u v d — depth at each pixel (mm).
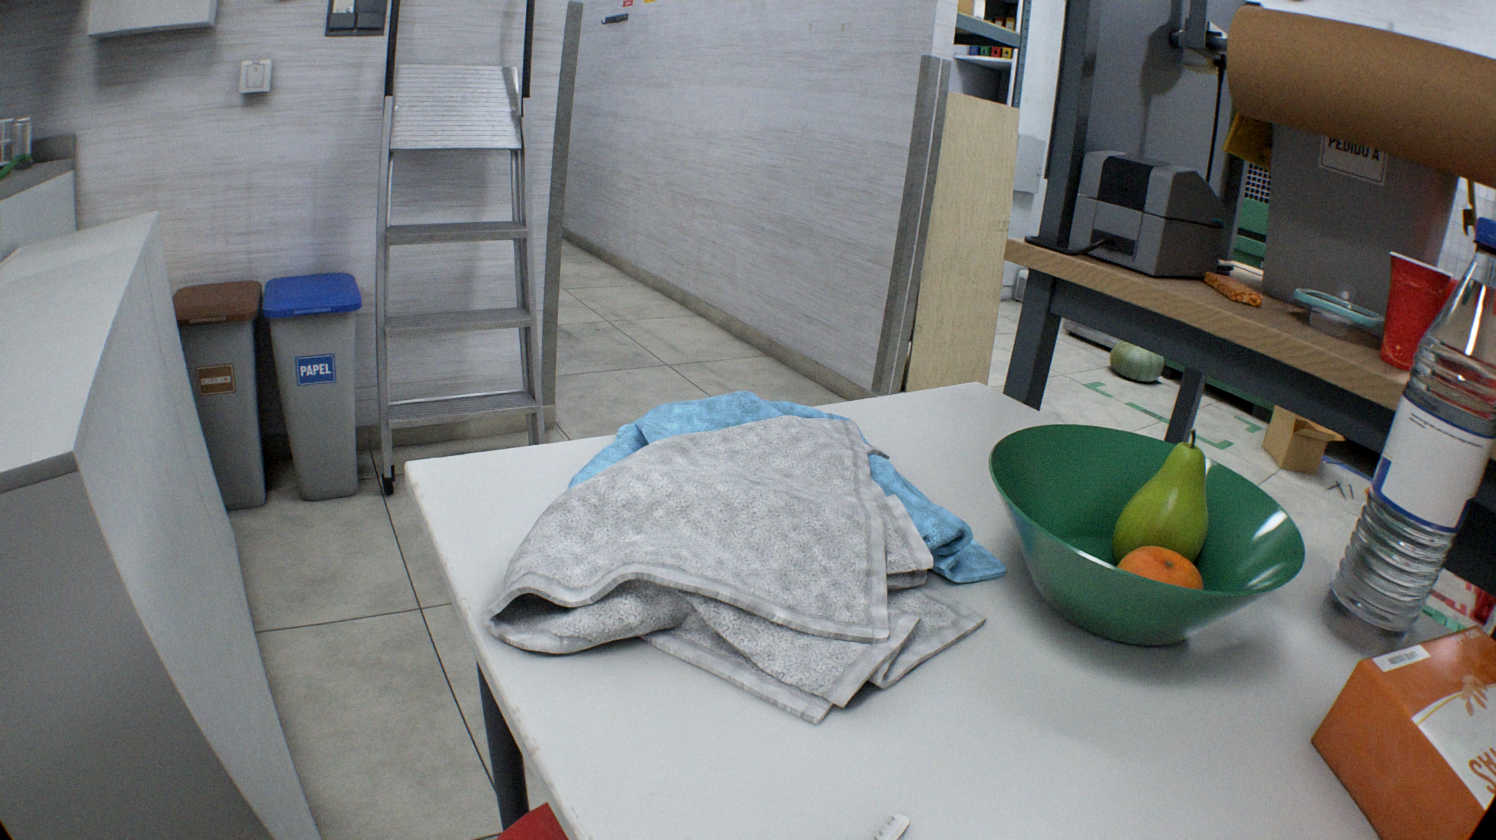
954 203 2681
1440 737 213
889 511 477
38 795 345
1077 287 839
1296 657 380
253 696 843
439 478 513
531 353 1978
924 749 323
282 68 1553
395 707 1153
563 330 3273
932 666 383
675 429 608
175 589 581
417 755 1061
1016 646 403
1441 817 186
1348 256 720
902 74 2435
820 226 2899
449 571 415
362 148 1750
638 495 437
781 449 524
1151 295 721
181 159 1479
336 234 1790
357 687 1175
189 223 1546
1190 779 292
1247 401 3476
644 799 281
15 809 326
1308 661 375
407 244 1790
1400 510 357
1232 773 292
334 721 1081
